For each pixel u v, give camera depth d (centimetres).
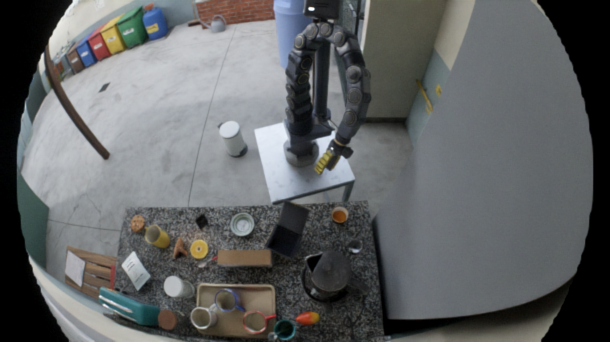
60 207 191.1
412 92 202.2
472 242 36.3
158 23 331.6
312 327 78.3
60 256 160.4
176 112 252.4
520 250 23.7
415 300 58.6
